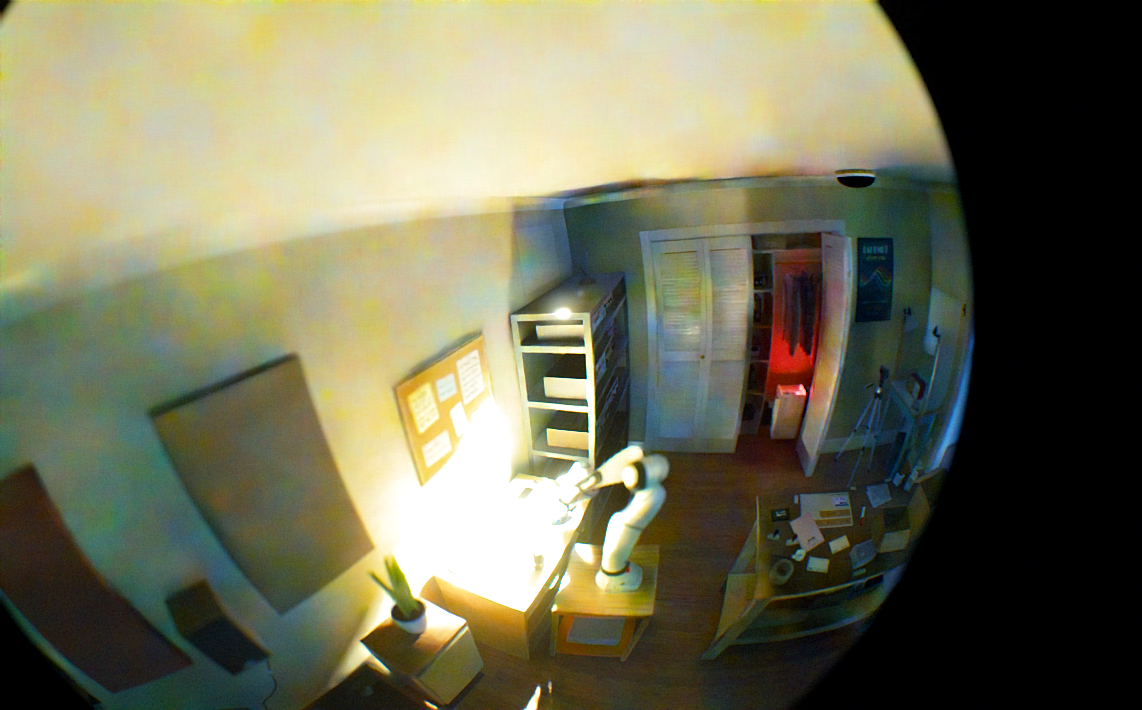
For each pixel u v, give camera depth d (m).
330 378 1.053
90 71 0.093
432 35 0.235
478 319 1.701
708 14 0.157
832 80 0.152
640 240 2.420
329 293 1.065
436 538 1.399
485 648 1.326
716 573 1.224
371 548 1.053
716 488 1.956
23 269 0.277
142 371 0.600
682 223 2.174
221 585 0.634
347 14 0.179
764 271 2.238
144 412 0.590
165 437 0.596
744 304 2.006
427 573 1.334
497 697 0.940
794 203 1.486
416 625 0.906
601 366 2.017
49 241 0.276
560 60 0.303
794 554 0.559
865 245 1.041
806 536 0.580
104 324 0.523
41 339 0.368
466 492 1.588
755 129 0.511
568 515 1.474
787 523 0.731
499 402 1.838
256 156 0.417
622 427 2.560
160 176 0.331
